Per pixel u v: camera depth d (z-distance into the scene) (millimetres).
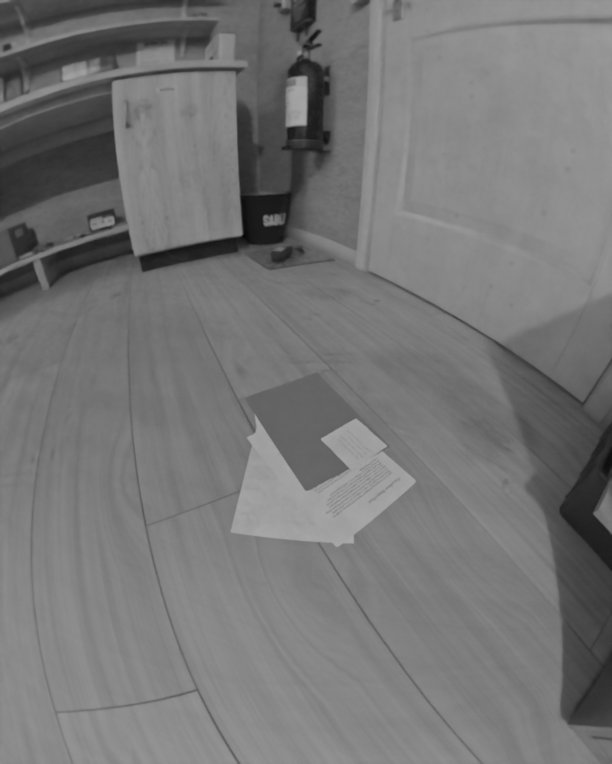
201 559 293
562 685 140
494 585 261
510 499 349
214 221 1056
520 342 609
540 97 296
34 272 1188
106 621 217
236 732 149
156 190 867
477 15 245
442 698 171
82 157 986
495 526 321
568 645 177
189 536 314
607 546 239
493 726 130
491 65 328
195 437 435
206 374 556
